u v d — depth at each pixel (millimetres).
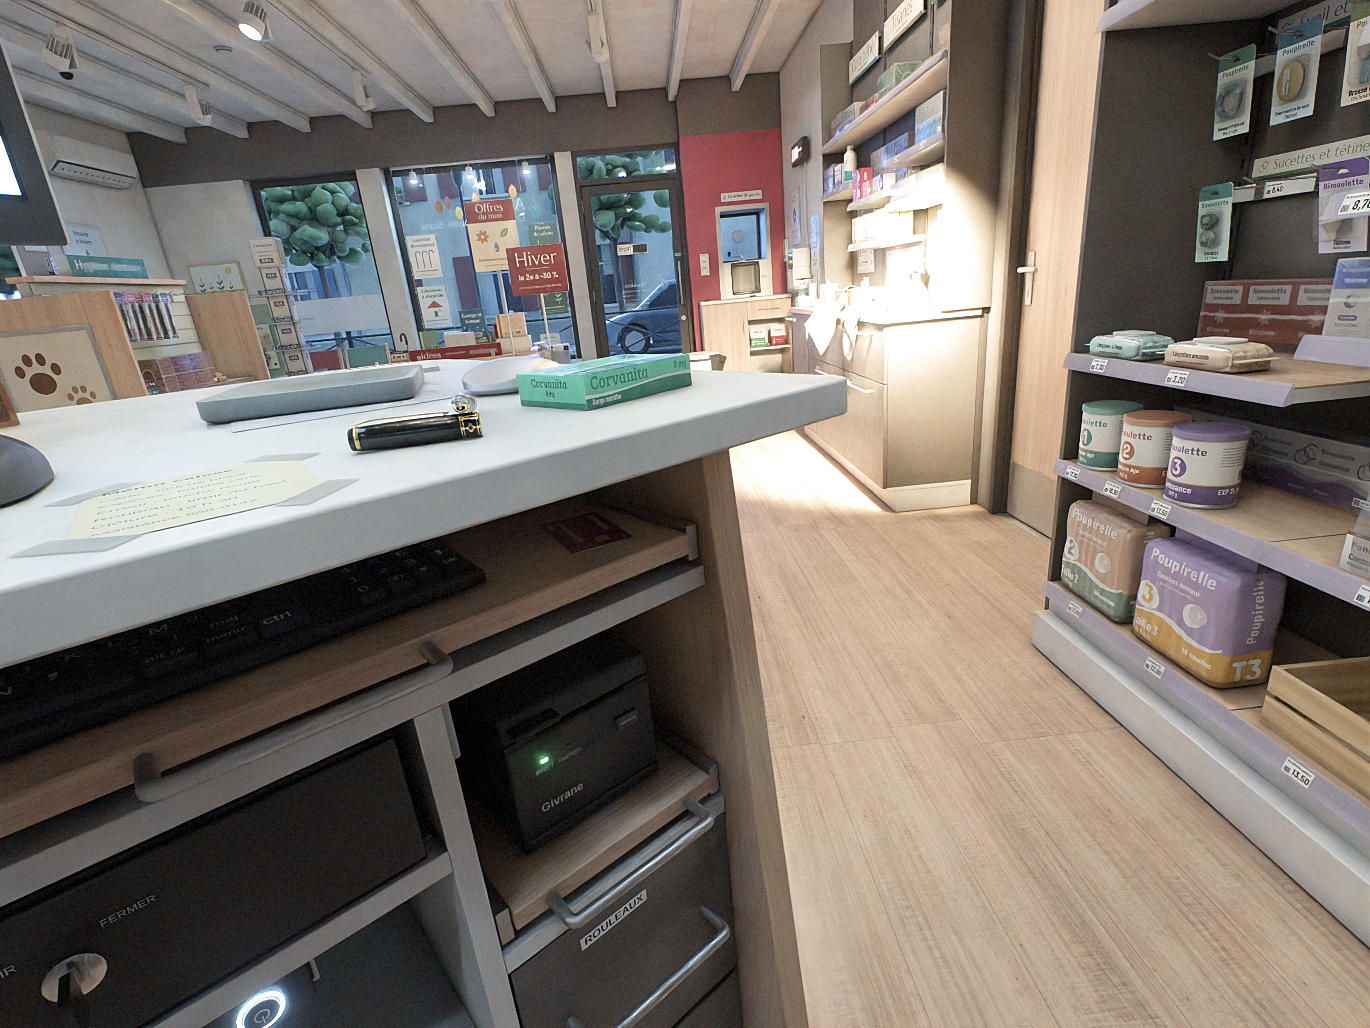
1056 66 2339
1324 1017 969
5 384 2944
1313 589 1506
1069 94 2286
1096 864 1245
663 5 4520
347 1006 601
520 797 520
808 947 1141
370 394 522
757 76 6184
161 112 5724
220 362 3930
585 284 6865
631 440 338
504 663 446
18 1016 310
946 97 2581
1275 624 1326
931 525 2945
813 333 3742
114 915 327
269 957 382
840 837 1357
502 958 493
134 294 3258
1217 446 1331
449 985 611
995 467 2936
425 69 5294
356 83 4700
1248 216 1570
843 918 1186
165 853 337
